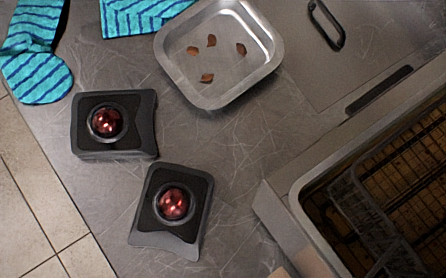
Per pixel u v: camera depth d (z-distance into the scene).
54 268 1.632
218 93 0.875
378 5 0.920
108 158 0.840
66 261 1.637
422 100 0.644
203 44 0.897
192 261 0.811
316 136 0.862
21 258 1.638
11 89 0.878
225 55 0.892
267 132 0.863
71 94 0.877
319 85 0.883
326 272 0.596
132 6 0.899
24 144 1.728
